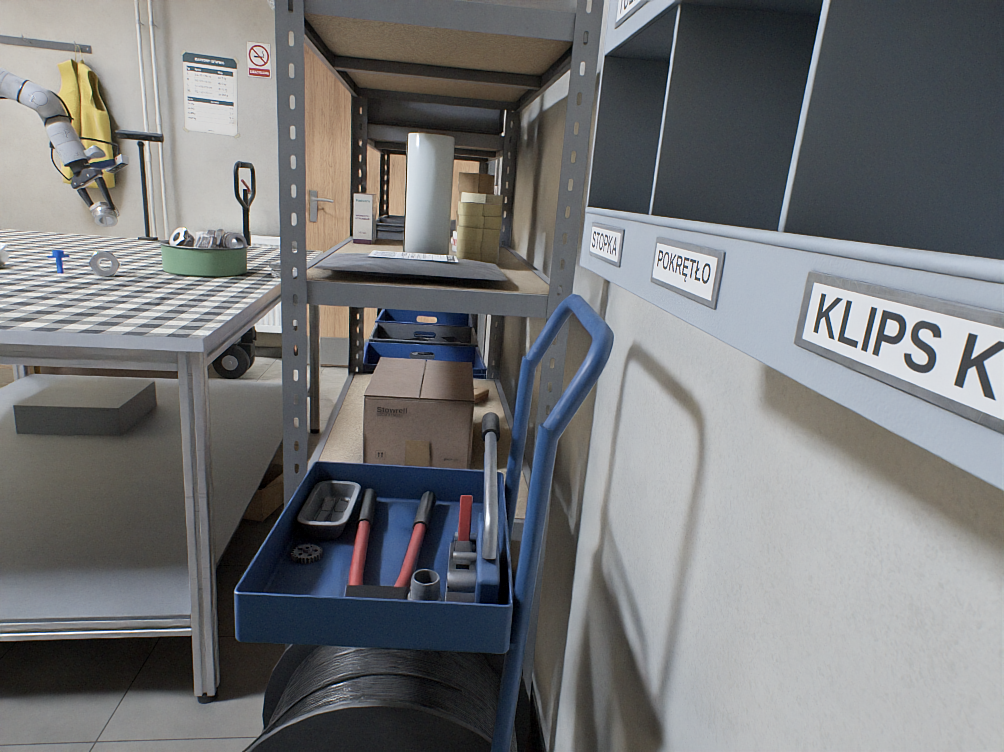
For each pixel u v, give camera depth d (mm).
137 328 1316
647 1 396
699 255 297
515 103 1801
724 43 360
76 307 1457
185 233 2070
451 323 2932
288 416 1059
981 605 341
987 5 224
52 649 1653
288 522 864
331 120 3847
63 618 1416
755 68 365
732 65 364
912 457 391
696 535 683
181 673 1601
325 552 862
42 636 1422
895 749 397
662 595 769
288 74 923
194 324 1387
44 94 1871
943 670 363
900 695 394
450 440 1329
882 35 223
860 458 436
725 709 606
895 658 399
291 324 1019
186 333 1307
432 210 1267
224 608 1844
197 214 4090
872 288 182
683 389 734
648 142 514
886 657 406
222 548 1706
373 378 1404
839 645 450
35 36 3761
